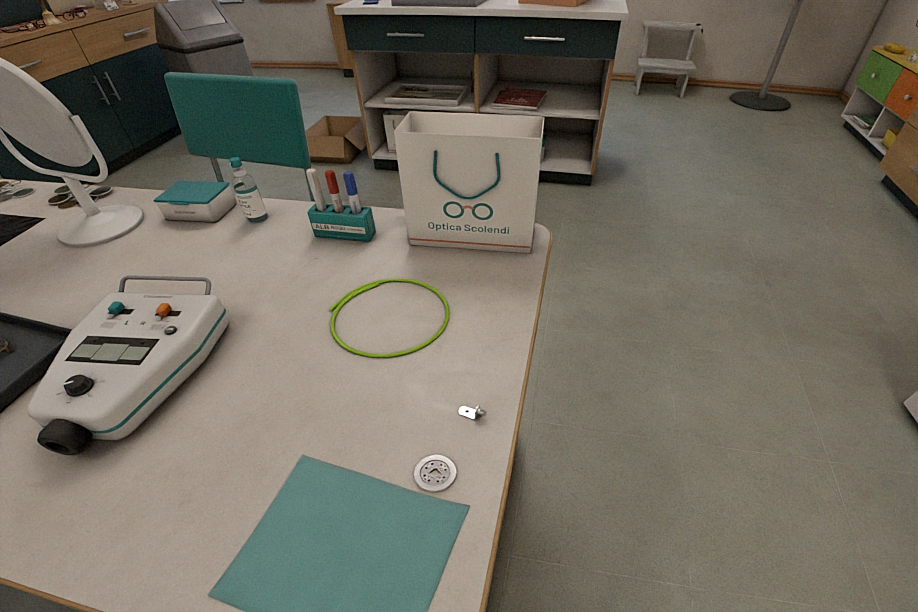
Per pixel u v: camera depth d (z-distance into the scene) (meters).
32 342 0.581
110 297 0.574
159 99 2.783
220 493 0.435
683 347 1.536
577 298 1.730
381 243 0.752
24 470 0.450
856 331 1.579
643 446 1.261
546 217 2.165
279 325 0.610
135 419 0.476
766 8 3.264
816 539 1.057
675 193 2.335
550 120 2.659
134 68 2.576
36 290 0.674
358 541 0.397
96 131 2.426
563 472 1.208
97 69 2.365
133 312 0.552
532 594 0.988
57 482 0.441
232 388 0.531
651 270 1.854
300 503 0.425
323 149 2.559
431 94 2.345
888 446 1.237
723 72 3.640
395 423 0.495
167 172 2.613
